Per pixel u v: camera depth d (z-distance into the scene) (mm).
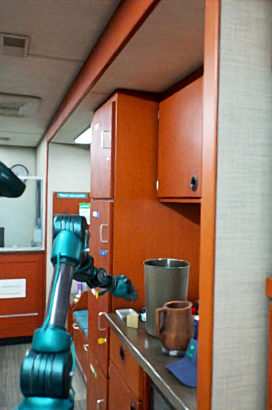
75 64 2100
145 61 1603
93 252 2372
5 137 4661
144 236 2053
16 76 2327
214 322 968
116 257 2007
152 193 2061
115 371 1870
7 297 3967
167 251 2095
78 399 2958
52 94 2710
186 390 1195
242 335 994
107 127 2083
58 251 1266
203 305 995
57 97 2787
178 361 1321
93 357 2337
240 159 981
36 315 4065
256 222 1000
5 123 3792
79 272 1535
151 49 1475
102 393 2109
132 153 2022
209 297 967
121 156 2004
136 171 2031
